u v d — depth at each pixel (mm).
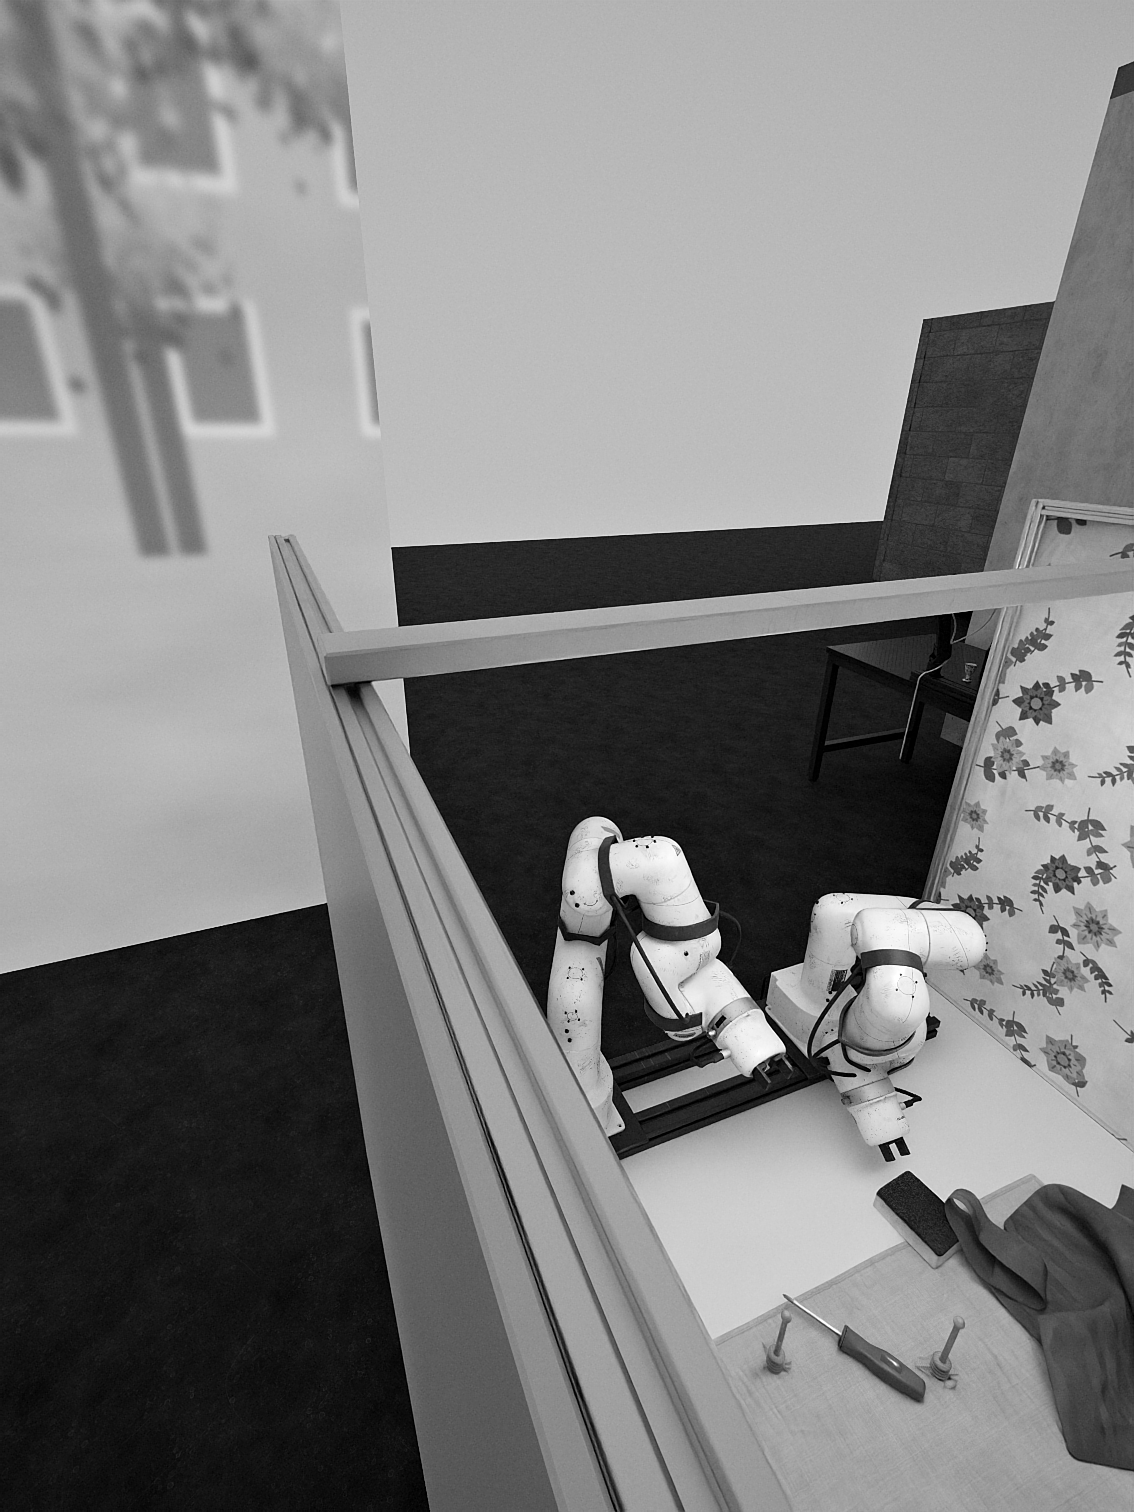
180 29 1885
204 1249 1810
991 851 1300
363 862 216
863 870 3338
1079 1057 1210
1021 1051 1310
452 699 5275
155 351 2122
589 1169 121
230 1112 2159
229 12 1906
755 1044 931
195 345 2151
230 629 2499
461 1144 125
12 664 2301
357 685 335
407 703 5193
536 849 3469
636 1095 1234
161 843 2708
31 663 2319
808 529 13370
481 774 4184
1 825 2478
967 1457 815
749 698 5355
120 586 2325
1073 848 1162
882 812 3830
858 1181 1101
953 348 7124
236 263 2112
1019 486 3646
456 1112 131
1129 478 3194
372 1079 422
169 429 2209
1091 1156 1145
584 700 5284
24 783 2452
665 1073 1263
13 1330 1655
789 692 5480
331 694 324
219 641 2501
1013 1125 1192
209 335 2154
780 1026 1311
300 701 586
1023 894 1255
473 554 10689
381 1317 1678
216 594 2439
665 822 3712
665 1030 965
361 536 2538
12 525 2160
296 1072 2289
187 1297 1714
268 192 2076
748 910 3059
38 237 1938
